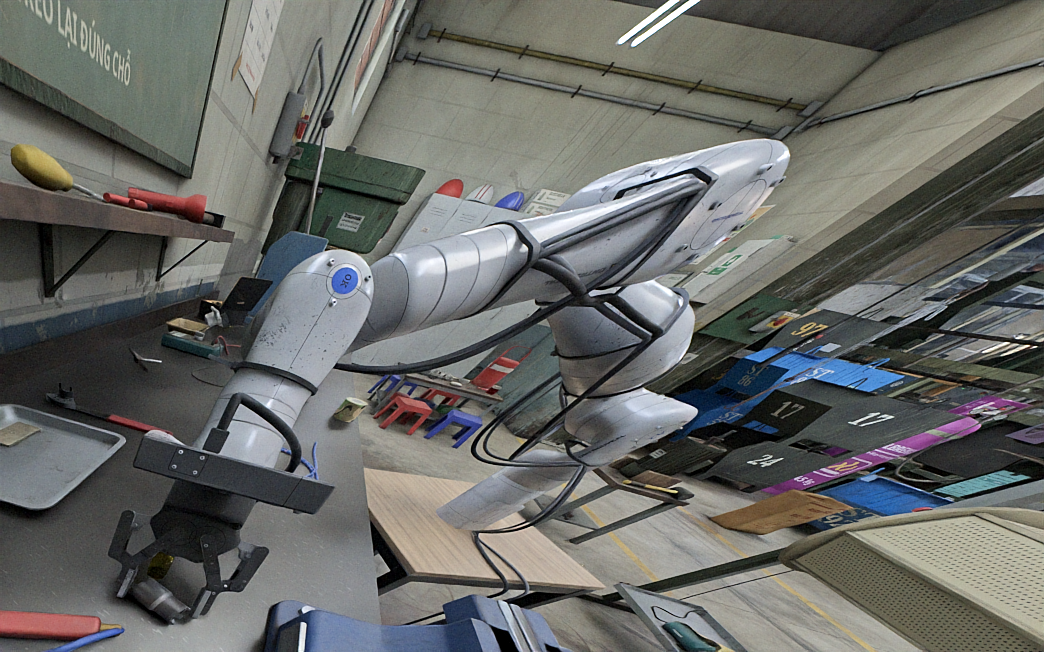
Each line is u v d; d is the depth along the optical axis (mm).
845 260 2316
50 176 360
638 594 1620
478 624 224
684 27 2505
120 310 878
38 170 346
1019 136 1866
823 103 2567
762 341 3776
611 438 503
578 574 672
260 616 342
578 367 402
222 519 268
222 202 1132
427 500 783
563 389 464
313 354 236
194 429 619
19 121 418
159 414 638
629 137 2914
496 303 270
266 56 896
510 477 618
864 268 2334
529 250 233
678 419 466
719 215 241
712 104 2703
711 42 2521
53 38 393
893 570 1041
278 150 1274
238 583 293
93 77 464
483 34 2733
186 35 581
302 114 1213
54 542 364
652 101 2761
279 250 1224
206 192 986
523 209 3293
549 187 3232
